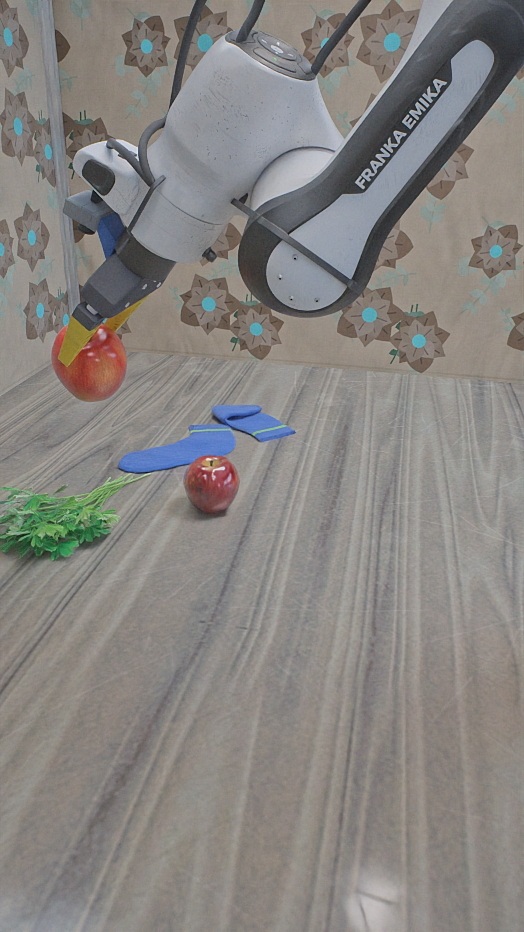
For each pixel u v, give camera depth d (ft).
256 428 3.964
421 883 1.629
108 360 2.309
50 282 4.884
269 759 1.943
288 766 1.923
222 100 1.671
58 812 1.783
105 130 4.651
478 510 3.209
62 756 1.941
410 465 3.618
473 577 2.736
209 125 1.707
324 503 3.248
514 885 1.626
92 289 2.041
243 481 3.433
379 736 2.021
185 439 3.781
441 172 4.331
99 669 2.251
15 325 4.511
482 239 4.444
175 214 1.866
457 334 4.730
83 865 1.656
